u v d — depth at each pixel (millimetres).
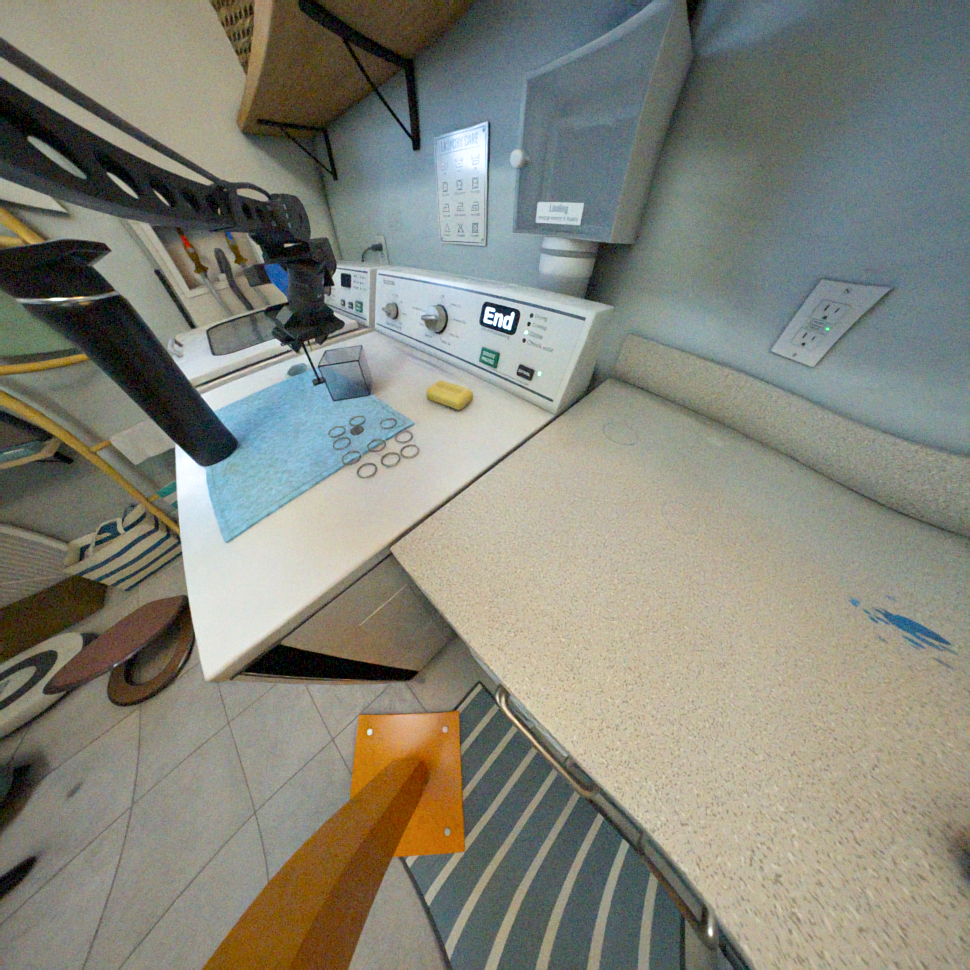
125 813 592
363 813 387
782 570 257
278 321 395
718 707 180
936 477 272
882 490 312
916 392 261
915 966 115
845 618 216
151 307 805
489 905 510
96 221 628
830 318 281
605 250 451
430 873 544
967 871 131
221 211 198
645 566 268
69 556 852
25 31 493
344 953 244
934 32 192
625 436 421
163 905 514
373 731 759
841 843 131
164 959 483
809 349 314
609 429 433
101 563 883
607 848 570
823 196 240
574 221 362
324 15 352
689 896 517
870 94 207
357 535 294
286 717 776
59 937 509
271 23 373
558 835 594
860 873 126
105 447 809
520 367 467
